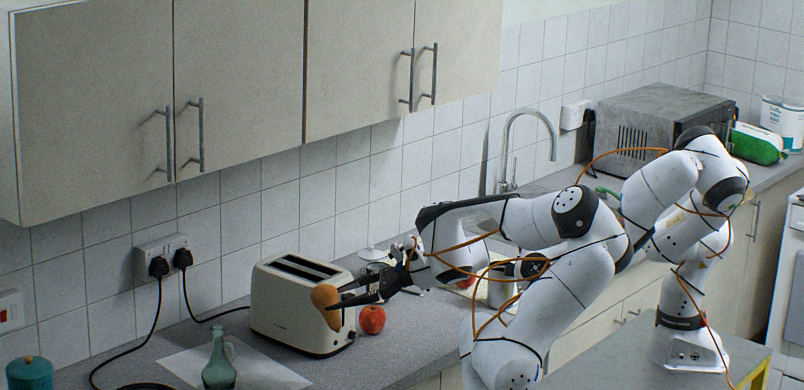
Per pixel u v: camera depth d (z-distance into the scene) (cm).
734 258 458.9
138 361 298.5
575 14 435.9
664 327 312.6
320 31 291.2
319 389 290.0
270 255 342.6
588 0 440.5
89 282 293.6
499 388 233.1
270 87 282.9
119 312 303.7
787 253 462.0
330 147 351.0
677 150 281.4
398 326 324.2
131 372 292.9
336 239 363.3
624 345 325.0
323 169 351.0
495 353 235.5
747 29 514.0
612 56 464.2
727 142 457.1
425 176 389.9
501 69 408.0
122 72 248.0
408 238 283.9
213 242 323.9
